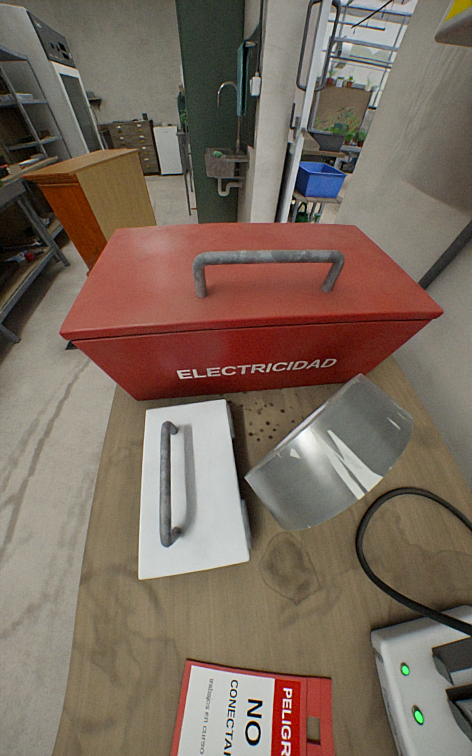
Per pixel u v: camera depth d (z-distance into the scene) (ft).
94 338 0.501
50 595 2.228
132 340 0.518
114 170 4.391
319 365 0.757
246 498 0.689
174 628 0.496
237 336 0.551
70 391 3.894
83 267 6.447
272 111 3.045
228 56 3.534
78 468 3.127
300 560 0.592
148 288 0.556
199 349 0.586
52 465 3.130
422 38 0.671
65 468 3.116
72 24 7.882
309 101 2.729
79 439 3.385
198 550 0.510
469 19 0.396
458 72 0.588
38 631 2.012
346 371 0.833
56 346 4.532
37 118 6.480
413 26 0.694
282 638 0.487
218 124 4.587
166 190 11.358
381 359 0.769
